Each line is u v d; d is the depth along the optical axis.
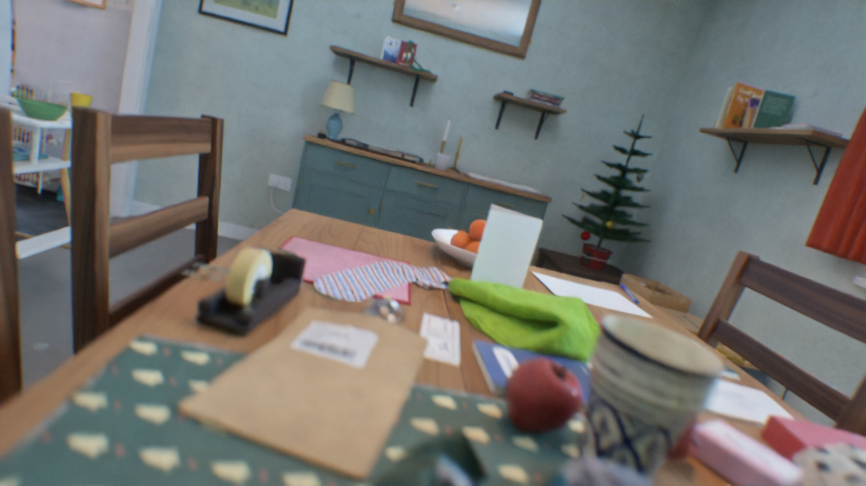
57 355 1.593
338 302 0.646
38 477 0.272
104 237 0.627
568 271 2.861
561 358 0.623
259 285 0.522
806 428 0.549
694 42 3.194
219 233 3.322
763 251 2.206
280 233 0.904
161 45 3.060
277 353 0.469
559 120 3.268
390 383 0.464
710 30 3.036
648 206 3.027
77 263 0.615
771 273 0.985
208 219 0.989
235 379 0.413
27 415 0.314
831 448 0.495
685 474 0.451
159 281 0.824
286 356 0.467
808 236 1.971
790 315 1.971
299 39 3.090
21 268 2.112
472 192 2.905
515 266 0.863
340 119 3.045
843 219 1.718
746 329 2.198
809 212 1.992
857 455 0.485
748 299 2.230
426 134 3.249
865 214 1.656
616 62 3.203
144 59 2.977
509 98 3.001
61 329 1.746
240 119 3.180
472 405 0.477
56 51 3.126
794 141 2.060
